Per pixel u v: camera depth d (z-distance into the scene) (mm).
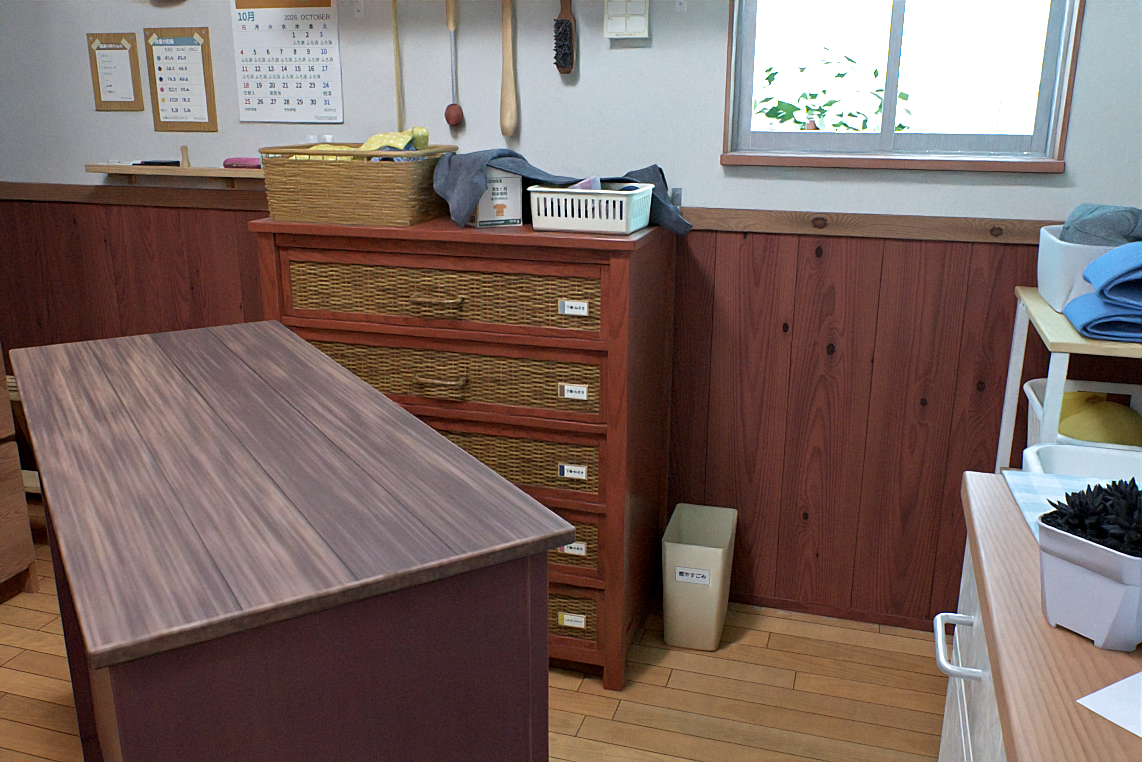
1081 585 742
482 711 997
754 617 2450
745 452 2406
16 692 2136
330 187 2072
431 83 2400
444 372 2087
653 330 2198
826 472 2359
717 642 2291
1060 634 759
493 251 1965
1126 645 734
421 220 2067
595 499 2056
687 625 2291
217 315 2759
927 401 2244
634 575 2232
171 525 977
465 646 966
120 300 2845
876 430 2296
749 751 1953
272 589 853
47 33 2686
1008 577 848
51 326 2947
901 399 2260
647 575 2378
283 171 2058
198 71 2572
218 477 1097
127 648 773
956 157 2124
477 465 1135
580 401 2014
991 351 2174
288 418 1294
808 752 1951
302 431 1246
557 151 2352
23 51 2725
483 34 2330
